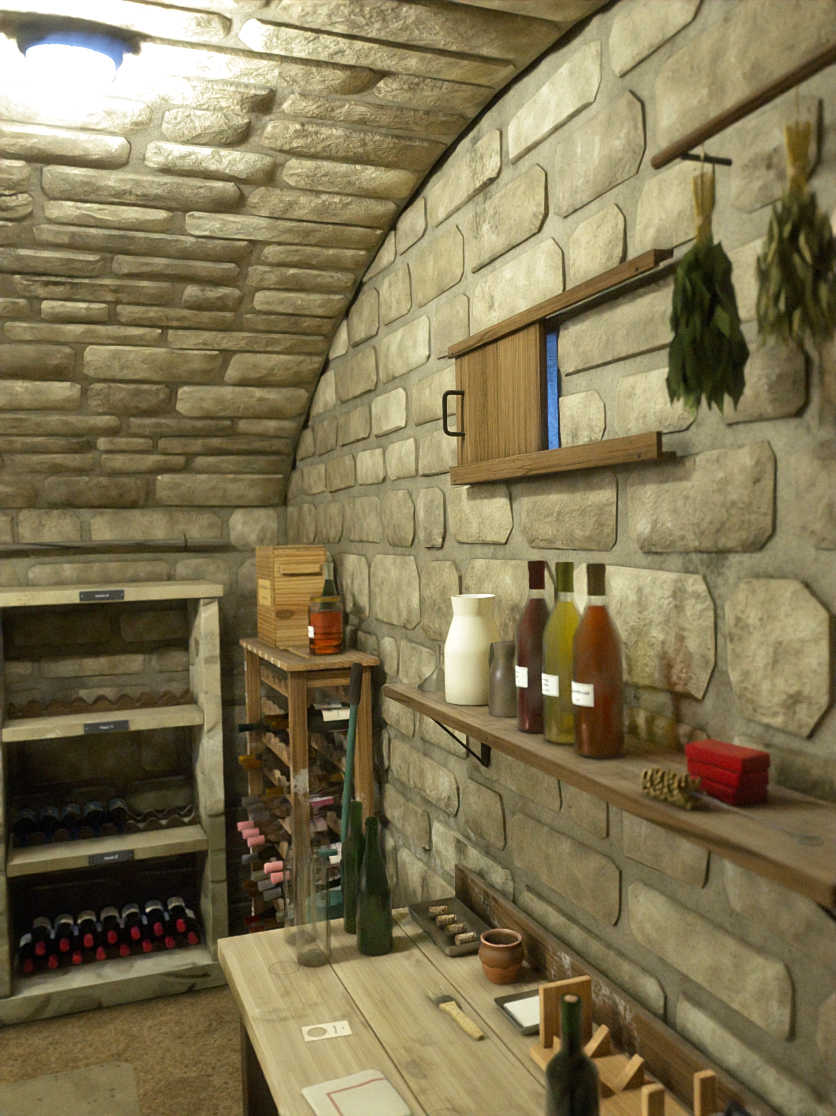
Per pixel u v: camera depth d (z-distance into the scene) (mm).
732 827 1208
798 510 1360
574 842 1995
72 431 3661
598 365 1851
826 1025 1344
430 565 2678
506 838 2319
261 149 2407
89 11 1773
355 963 2112
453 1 1766
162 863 4212
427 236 2662
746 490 1456
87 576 4058
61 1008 3661
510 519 2229
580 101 1867
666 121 1616
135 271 2926
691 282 1313
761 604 1425
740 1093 1447
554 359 2349
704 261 1317
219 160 2418
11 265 2814
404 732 2926
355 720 2678
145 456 3885
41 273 2895
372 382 3113
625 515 1791
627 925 1832
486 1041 1780
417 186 2652
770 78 1387
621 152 1737
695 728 1614
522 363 2055
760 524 1431
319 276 3091
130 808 4146
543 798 2109
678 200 1581
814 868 1060
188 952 3957
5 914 3583
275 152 2426
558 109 1942
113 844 3785
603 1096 1573
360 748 3081
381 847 3177
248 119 2259
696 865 1603
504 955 1983
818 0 1290
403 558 2895
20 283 2913
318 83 2082
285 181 2571
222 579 4260
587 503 1892
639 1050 1691
